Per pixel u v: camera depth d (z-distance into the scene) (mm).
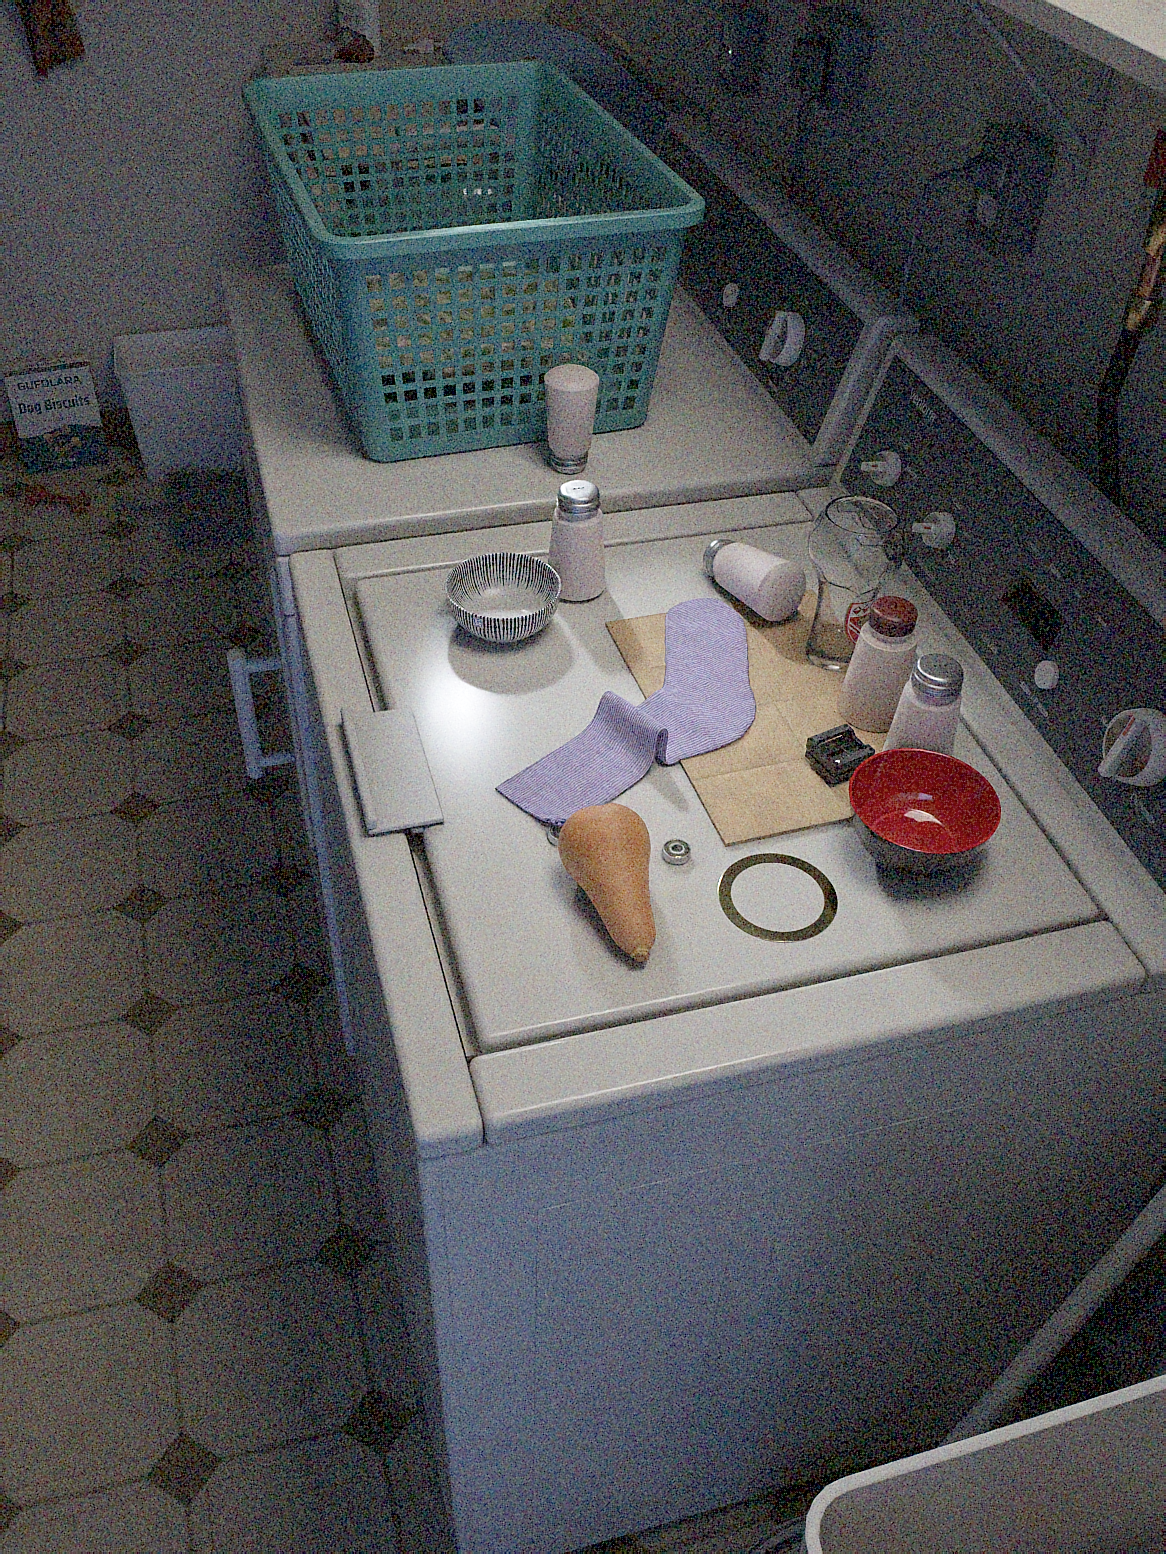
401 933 985
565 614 1277
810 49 1628
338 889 1440
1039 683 1144
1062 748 1125
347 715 1130
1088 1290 1119
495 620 1196
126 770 2433
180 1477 1553
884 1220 1129
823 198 1814
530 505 1427
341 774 1108
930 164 1542
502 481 1452
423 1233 959
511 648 1236
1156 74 770
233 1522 1519
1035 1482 850
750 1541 1525
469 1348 1076
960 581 1254
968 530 1246
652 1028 931
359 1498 1545
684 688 1191
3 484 3131
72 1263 1743
